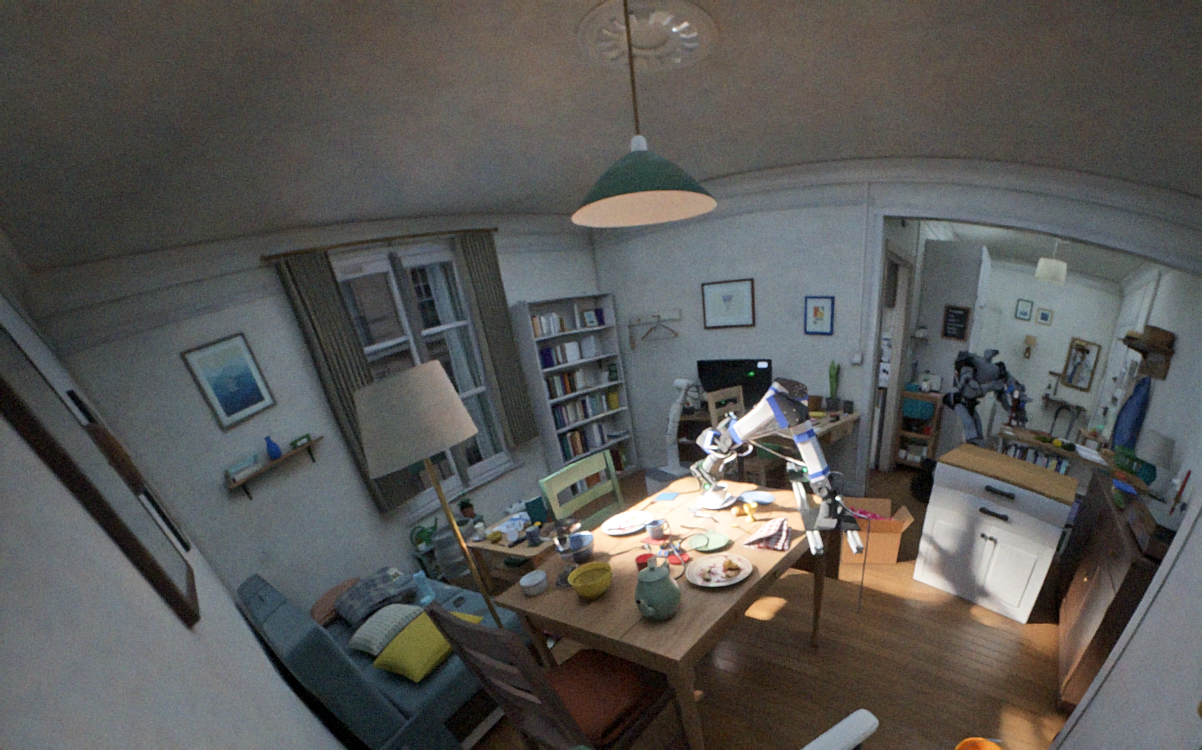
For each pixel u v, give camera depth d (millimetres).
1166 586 782
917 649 2201
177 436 901
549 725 1293
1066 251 2408
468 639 854
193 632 238
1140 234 1184
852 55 604
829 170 1576
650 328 2937
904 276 2541
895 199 1637
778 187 1774
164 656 137
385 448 771
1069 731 1236
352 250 1139
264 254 794
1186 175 749
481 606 1793
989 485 1965
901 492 3663
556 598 1220
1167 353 1779
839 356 2674
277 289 950
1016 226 1487
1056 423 4568
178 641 178
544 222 1954
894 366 3217
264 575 1661
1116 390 2899
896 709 1939
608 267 2586
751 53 606
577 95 708
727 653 2181
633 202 676
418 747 1432
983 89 673
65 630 55
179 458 954
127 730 69
